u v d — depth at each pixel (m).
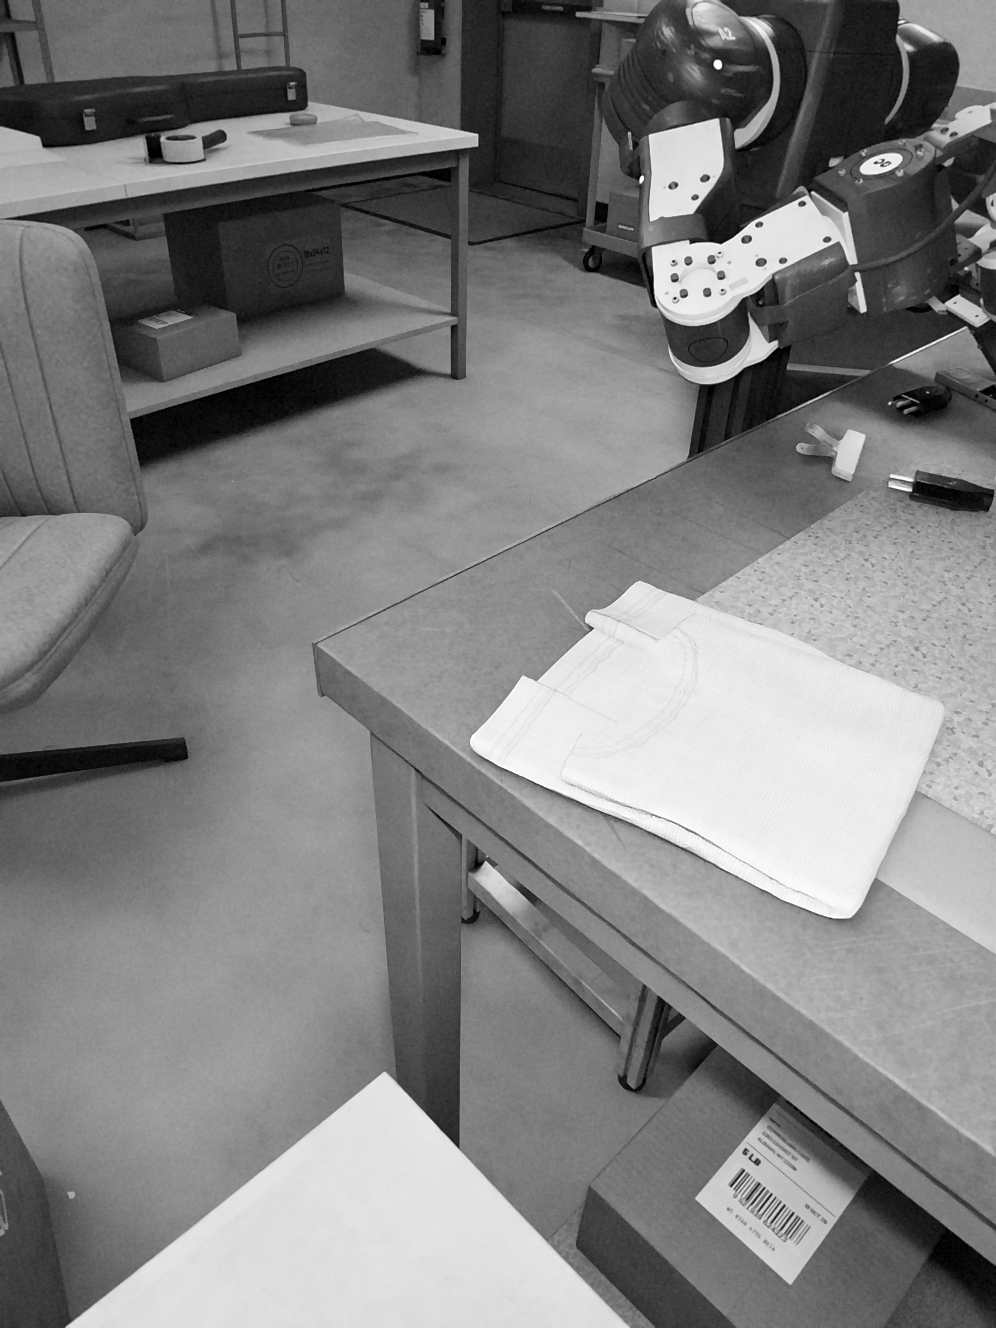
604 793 0.472
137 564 2.287
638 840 0.468
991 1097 0.365
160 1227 1.122
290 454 2.779
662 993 0.495
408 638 0.592
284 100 3.040
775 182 0.764
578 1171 1.198
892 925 0.431
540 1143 1.225
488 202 5.446
